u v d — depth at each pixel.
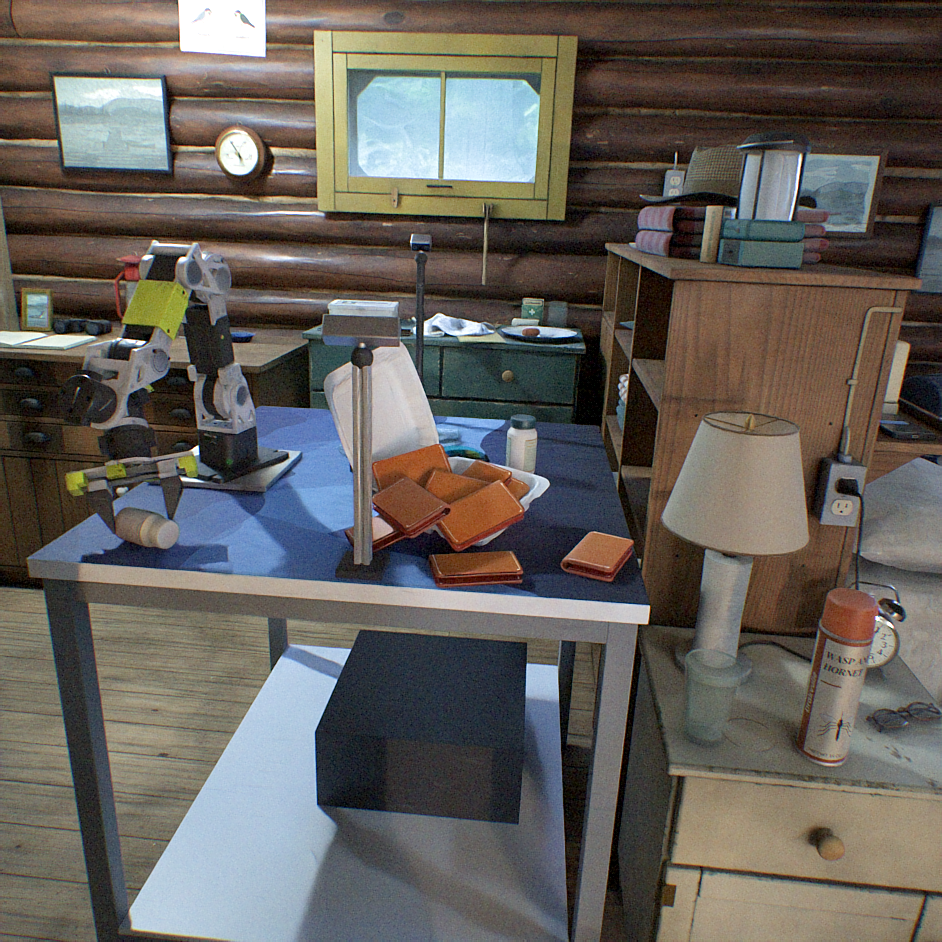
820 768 1.031
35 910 1.477
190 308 1.222
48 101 2.755
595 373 2.838
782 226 1.264
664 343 1.742
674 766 1.029
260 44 2.593
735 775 1.022
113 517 1.027
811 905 1.084
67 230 2.899
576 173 2.644
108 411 1.016
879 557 1.460
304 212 2.771
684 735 1.087
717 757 1.044
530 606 0.945
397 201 2.685
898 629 1.432
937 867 1.043
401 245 2.804
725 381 1.262
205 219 2.801
